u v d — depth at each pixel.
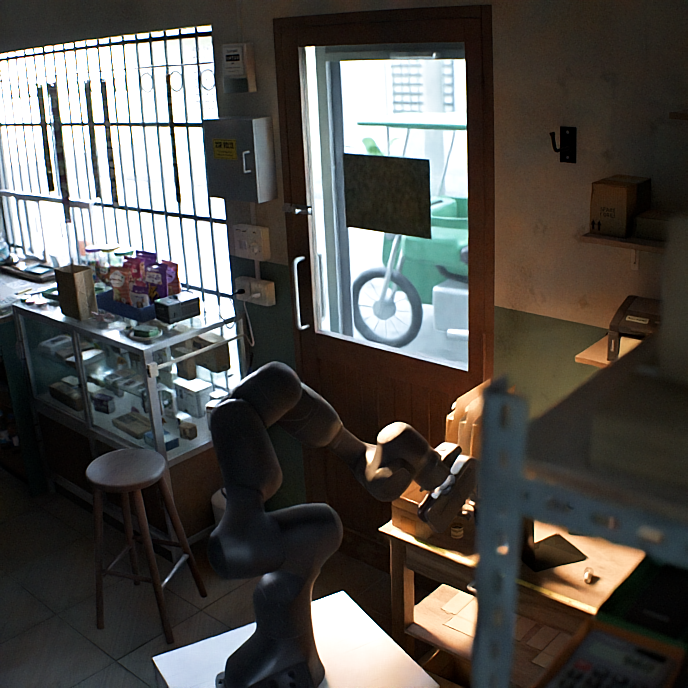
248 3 2.881
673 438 0.567
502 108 2.360
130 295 3.513
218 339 3.382
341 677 1.656
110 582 3.302
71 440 3.665
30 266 4.372
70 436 3.660
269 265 3.210
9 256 4.461
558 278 2.409
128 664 2.830
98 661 2.842
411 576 2.242
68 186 4.178
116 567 3.403
